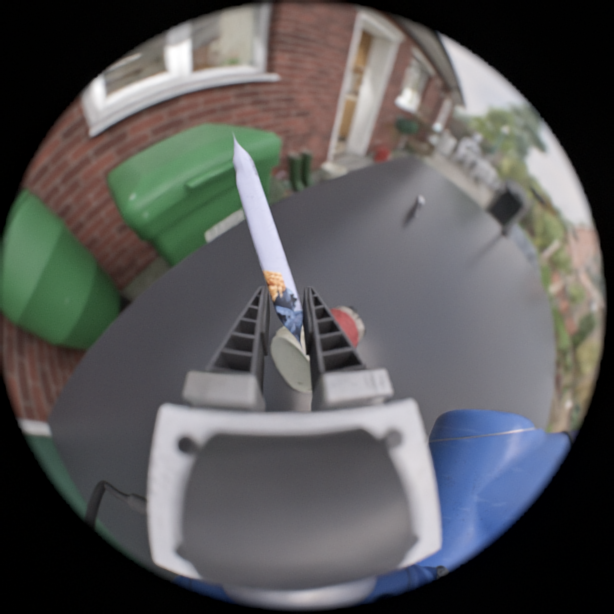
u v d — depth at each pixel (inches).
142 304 10.81
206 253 13.00
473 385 10.43
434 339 11.82
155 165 11.46
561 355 33.50
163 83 13.98
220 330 10.78
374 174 21.15
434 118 109.51
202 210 16.70
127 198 9.82
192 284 11.84
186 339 10.29
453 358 11.30
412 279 13.84
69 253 13.56
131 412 7.76
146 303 10.88
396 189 20.11
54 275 10.84
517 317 14.13
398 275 13.82
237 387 2.28
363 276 13.37
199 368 9.70
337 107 48.57
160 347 9.84
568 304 55.66
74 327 15.93
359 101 62.01
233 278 12.31
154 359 9.47
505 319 13.63
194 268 12.38
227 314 11.24
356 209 16.77
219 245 13.40
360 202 17.42
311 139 56.69
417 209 16.75
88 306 18.52
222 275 12.33
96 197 20.66
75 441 5.01
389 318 12.16
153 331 10.18
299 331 4.21
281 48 17.82
